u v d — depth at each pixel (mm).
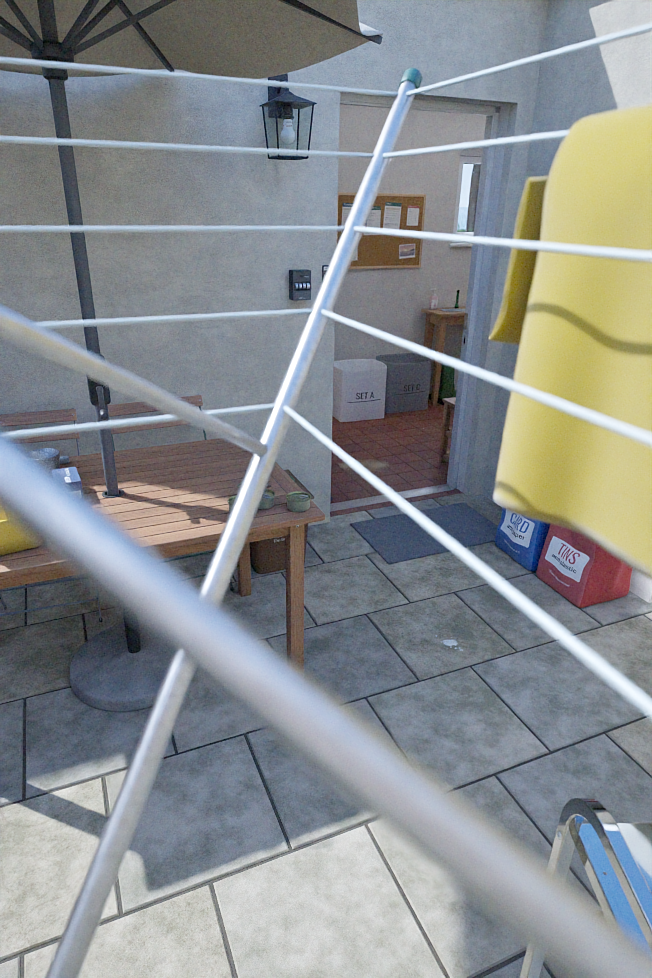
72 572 1782
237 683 113
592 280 381
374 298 5249
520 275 442
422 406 5427
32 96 2252
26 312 2514
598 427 400
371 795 111
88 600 2627
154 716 412
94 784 1912
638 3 2443
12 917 1555
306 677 119
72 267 2515
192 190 2575
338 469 4199
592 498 415
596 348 389
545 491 437
